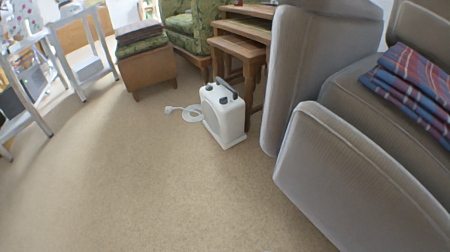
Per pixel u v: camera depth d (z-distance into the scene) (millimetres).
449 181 107
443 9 198
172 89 1126
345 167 221
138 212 531
